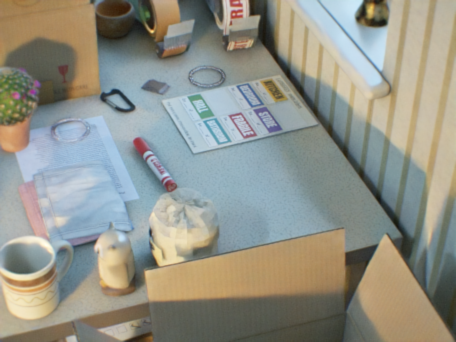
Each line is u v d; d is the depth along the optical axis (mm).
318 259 1360
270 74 1870
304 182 1630
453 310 1488
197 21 2014
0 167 1645
